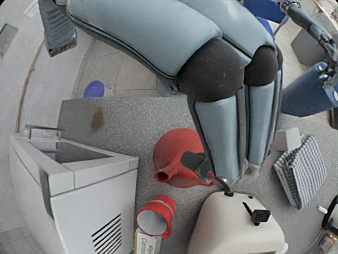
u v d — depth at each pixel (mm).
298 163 202
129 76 1396
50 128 314
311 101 524
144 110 368
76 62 1461
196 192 321
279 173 254
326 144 215
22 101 742
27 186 126
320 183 169
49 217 102
